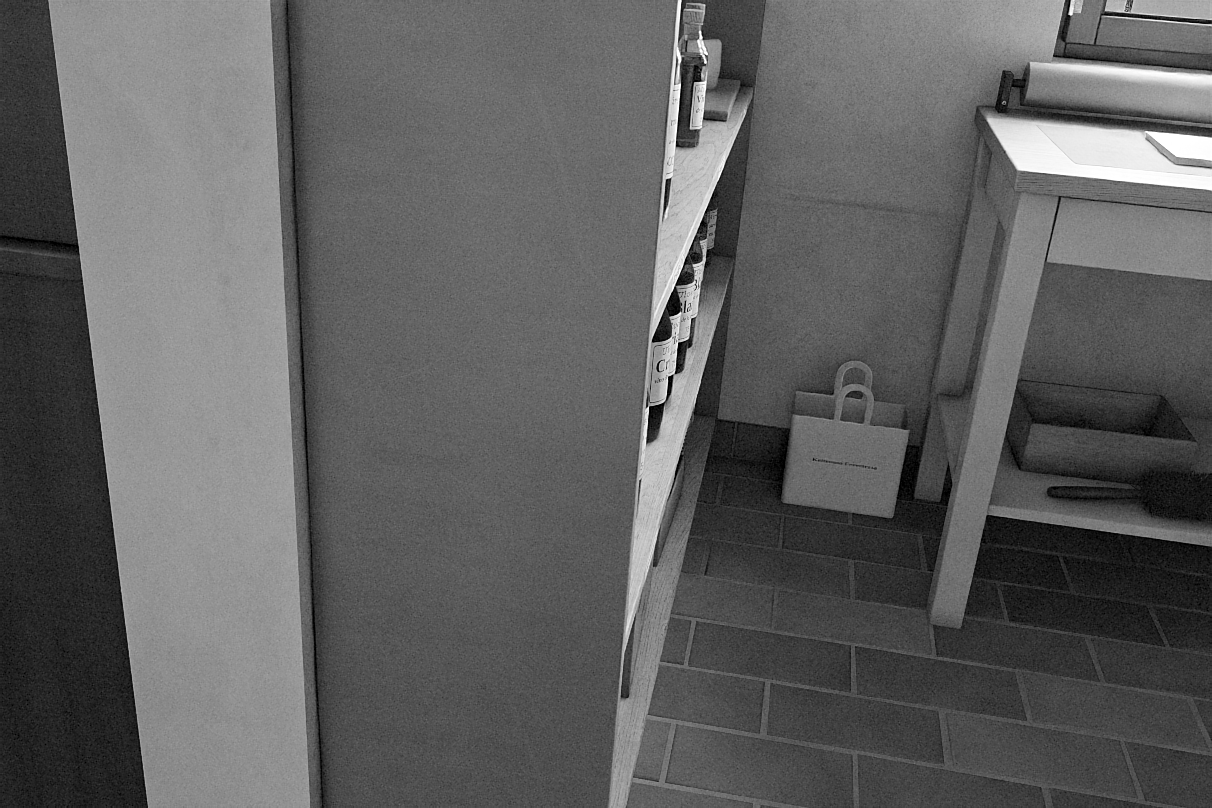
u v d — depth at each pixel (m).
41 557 1.279
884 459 2.499
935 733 1.907
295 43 0.997
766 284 2.592
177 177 1.038
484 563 1.173
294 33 0.993
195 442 1.147
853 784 1.790
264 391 1.110
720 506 2.555
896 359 2.608
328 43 0.992
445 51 0.977
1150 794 1.810
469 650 1.219
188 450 1.152
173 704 1.289
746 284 2.600
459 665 1.229
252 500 1.162
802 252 2.549
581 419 1.090
